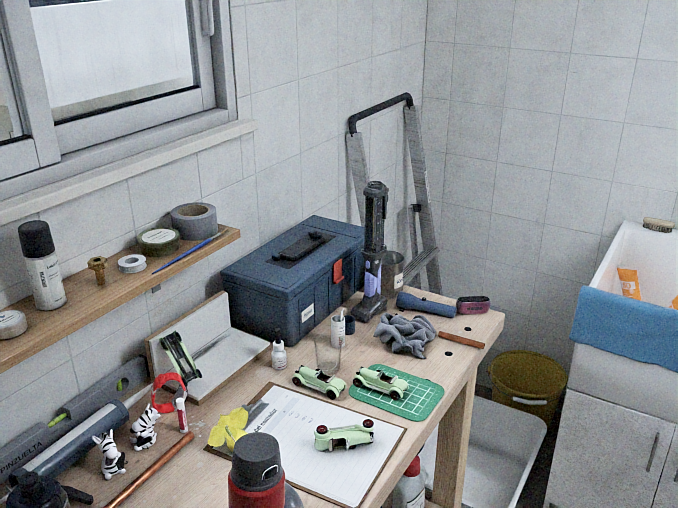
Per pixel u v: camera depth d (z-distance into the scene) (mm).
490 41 2173
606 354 1753
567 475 1979
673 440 1748
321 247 1620
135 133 1303
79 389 1287
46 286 1067
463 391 1662
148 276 1197
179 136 1365
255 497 846
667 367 1671
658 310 1631
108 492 1105
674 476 1789
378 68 2041
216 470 1150
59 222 1154
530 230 2362
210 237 1329
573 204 2240
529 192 2308
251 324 1522
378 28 1981
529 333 2533
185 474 1141
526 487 2249
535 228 2349
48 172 1115
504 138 2278
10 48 1018
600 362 1772
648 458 1809
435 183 2494
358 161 1968
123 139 1265
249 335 1501
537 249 2377
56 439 1206
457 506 1881
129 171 1220
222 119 1469
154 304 1415
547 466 2338
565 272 2354
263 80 1558
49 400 1228
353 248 1638
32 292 1140
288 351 1477
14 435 1178
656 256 2082
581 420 1876
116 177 1197
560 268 2358
